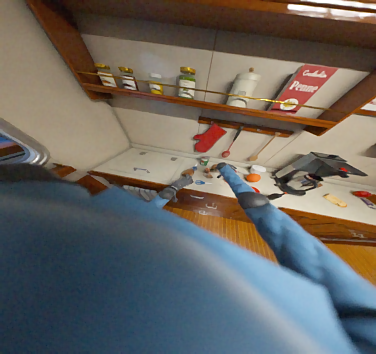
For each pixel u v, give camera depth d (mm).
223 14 287
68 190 119
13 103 359
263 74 431
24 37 341
